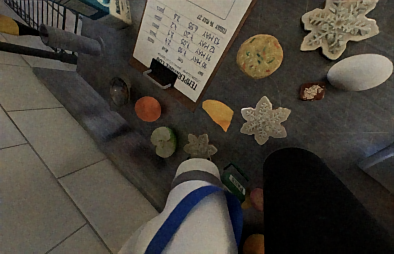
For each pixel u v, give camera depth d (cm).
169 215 12.4
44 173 23.7
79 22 94.3
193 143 31.1
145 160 34.3
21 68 38.0
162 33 28.8
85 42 34.7
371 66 14.9
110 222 23.5
